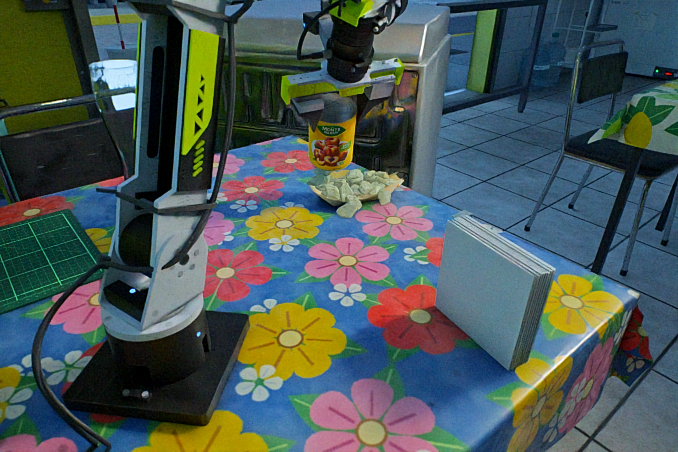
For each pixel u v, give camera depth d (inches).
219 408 17.80
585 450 49.14
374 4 23.10
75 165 43.76
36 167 41.56
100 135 44.45
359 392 18.51
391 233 29.14
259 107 57.39
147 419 17.30
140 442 16.53
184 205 16.50
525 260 18.00
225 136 16.60
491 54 171.03
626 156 72.74
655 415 53.00
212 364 18.90
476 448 16.65
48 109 41.73
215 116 16.30
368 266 26.03
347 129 28.89
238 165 38.23
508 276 18.23
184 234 16.64
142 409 17.04
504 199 99.78
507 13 167.38
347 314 22.53
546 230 88.64
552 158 120.43
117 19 169.01
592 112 156.70
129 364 17.36
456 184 106.07
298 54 23.44
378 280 24.92
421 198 33.39
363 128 54.42
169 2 13.83
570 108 75.18
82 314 22.31
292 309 22.80
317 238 28.53
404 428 17.12
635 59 200.60
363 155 56.06
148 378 18.24
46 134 41.46
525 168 114.54
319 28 26.55
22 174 40.89
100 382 18.04
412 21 50.48
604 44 75.15
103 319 17.17
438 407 17.95
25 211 31.09
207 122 16.00
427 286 24.51
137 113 16.47
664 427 51.65
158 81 16.78
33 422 17.18
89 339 20.89
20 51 82.98
